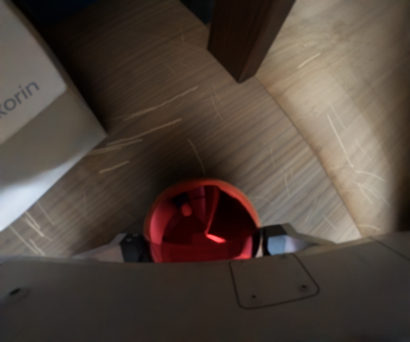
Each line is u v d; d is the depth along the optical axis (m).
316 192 0.161
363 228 0.244
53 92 0.081
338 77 0.268
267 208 0.156
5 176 0.094
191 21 0.171
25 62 0.081
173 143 0.157
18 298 0.051
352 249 0.063
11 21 0.083
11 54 0.081
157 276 0.064
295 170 0.161
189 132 0.159
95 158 0.152
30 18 0.161
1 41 0.081
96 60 0.161
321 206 0.160
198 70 0.165
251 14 0.100
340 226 0.159
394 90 0.275
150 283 0.060
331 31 0.279
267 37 0.113
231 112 0.163
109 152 0.153
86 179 0.149
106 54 0.162
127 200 0.150
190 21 0.171
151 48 0.165
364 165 0.255
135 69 0.162
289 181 0.160
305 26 0.275
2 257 0.075
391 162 0.260
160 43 0.166
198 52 0.167
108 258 0.100
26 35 0.083
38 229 0.141
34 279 0.059
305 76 0.262
